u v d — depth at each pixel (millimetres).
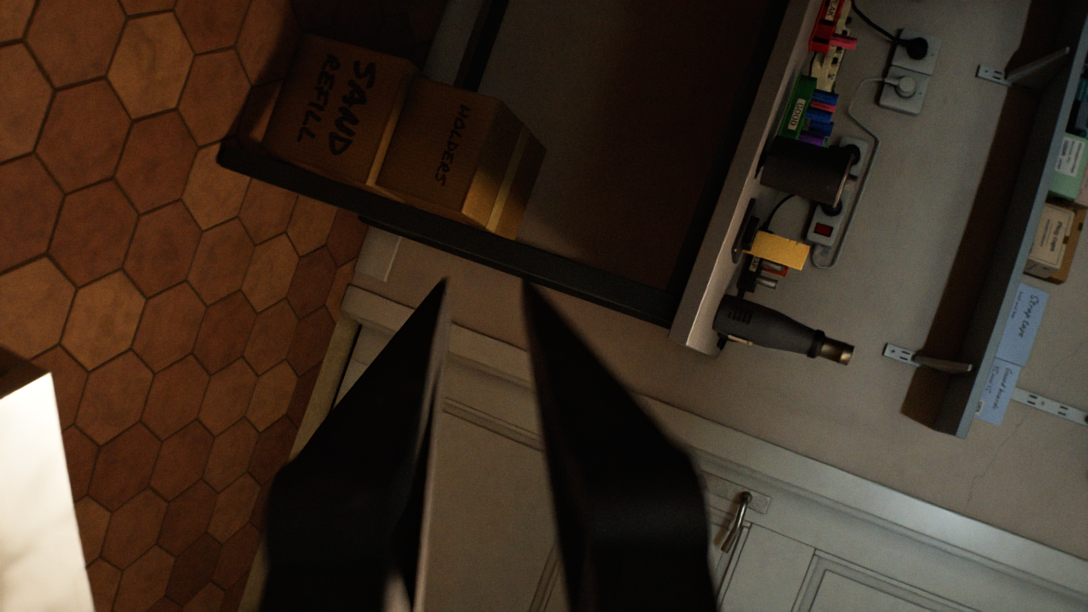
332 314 1974
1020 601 1621
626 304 1209
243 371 1726
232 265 1579
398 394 159
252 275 1646
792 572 1762
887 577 1707
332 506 130
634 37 1839
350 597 129
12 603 446
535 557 1935
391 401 157
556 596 1907
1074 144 1375
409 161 1470
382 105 1467
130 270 1345
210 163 1432
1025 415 1557
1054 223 1402
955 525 1566
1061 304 1550
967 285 1606
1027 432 1553
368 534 130
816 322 1685
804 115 1286
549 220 1867
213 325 1588
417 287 1951
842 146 1656
